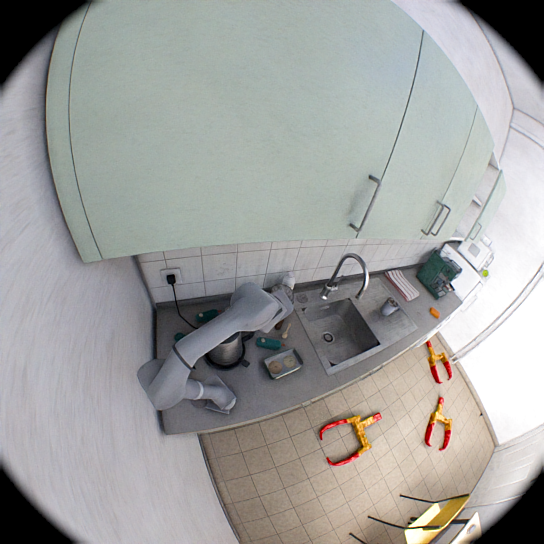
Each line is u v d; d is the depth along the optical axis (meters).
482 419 1.120
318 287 1.159
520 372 0.810
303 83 0.198
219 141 0.235
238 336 0.635
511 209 0.973
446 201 0.523
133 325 0.551
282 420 1.298
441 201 0.514
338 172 0.335
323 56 0.164
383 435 1.215
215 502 0.616
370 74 0.191
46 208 0.157
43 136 0.097
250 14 0.093
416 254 1.441
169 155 0.222
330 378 0.754
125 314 0.499
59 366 0.160
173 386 0.238
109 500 0.090
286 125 0.245
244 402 0.633
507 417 0.756
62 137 0.117
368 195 0.399
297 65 0.173
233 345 0.631
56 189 0.160
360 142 0.296
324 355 0.831
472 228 0.866
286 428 1.252
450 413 1.299
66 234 0.225
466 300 1.334
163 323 0.802
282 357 0.796
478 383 1.398
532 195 0.637
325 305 1.088
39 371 0.112
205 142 0.229
